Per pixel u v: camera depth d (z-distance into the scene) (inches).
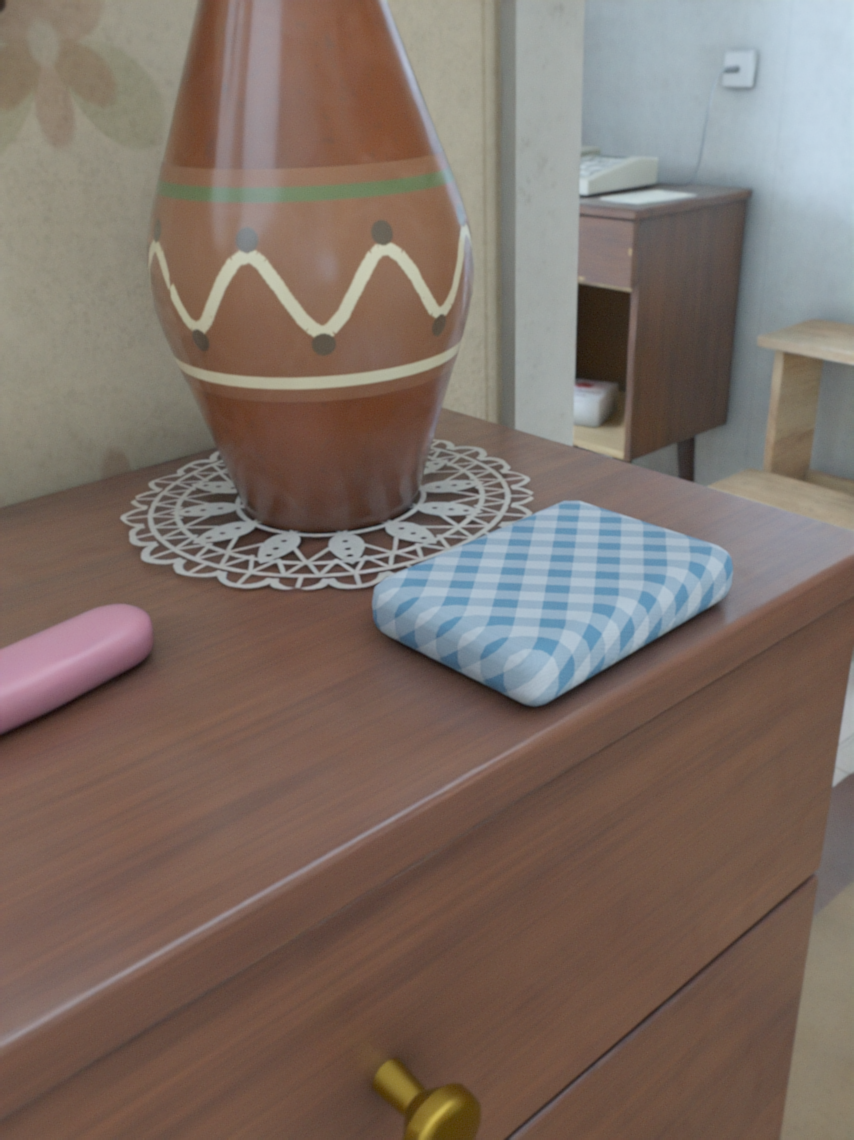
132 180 19.91
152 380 21.38
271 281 15.45
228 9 15.20
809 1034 47.39
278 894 10.73
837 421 82.64
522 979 14.54
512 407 27.84
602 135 90.62
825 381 82.37
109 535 18.65
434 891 12.66
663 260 77.42
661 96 85.39
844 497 75.49
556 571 14.84
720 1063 19.98
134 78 19.38
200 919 10.34
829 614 17.32
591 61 89.22
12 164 18.48
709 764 16.19
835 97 75.35
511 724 13.10
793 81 77.20
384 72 15.63
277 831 11.46
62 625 14.24
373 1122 13.26
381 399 16.82
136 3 19.02
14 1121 9.62
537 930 14.41
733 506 18.90
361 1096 12.93
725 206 80.23
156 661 14.74
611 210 74.66
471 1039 14.15
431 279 16.24
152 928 10.26
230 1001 10.96
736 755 16.68
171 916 10.39
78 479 20.99
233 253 15.46
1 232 18.69
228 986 10.88
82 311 20.04
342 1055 12.45
